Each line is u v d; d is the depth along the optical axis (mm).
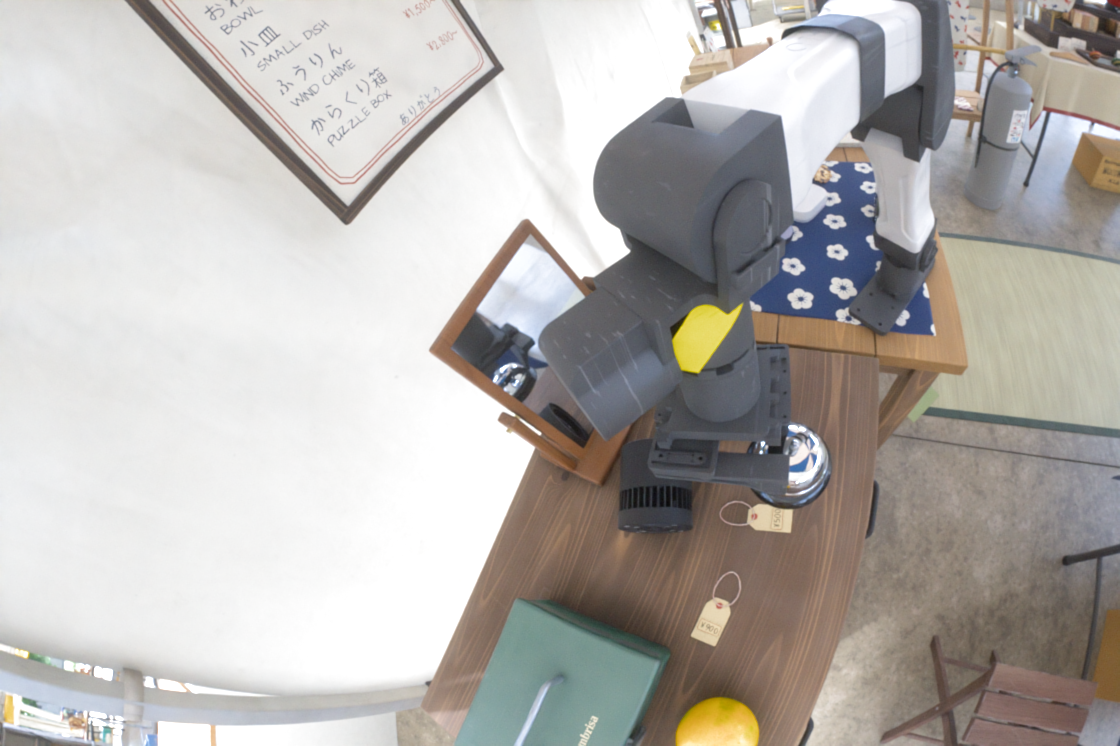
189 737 508
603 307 176
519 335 349
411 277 470
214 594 271
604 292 181
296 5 209
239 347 327
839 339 436
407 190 451
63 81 100
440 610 561
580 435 420
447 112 378
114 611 175
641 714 254
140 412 229
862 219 497
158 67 171
